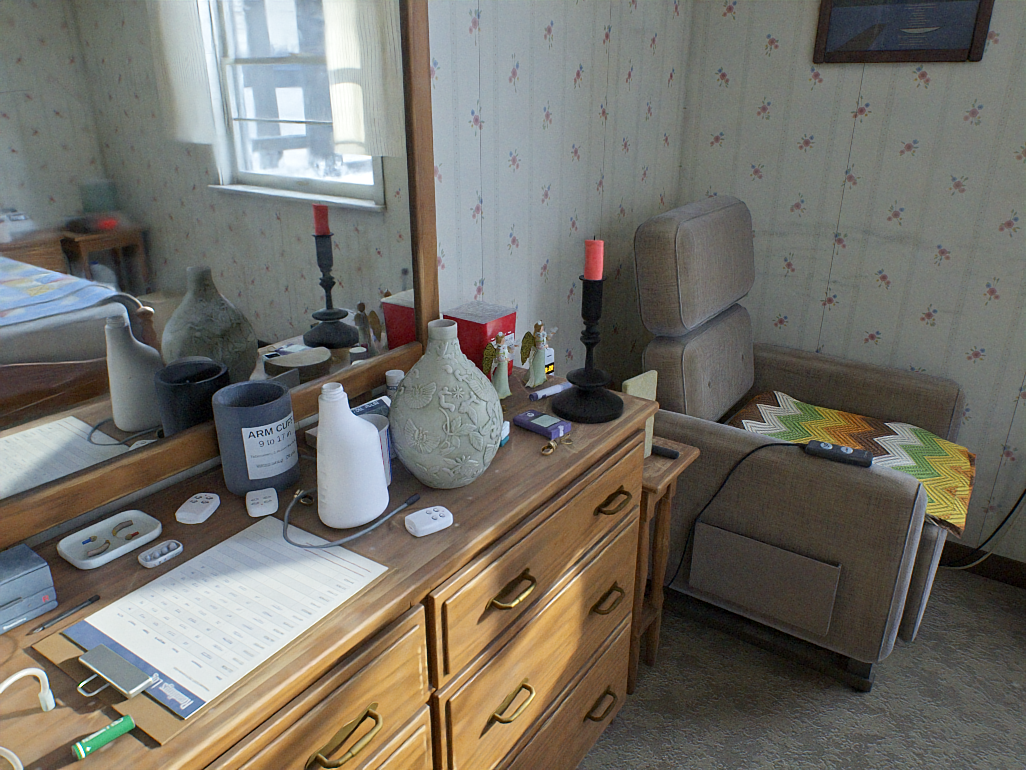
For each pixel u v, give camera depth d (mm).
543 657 1219
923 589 1646
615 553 1376
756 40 2121
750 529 1703
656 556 1738
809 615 1653
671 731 1681
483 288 1657
